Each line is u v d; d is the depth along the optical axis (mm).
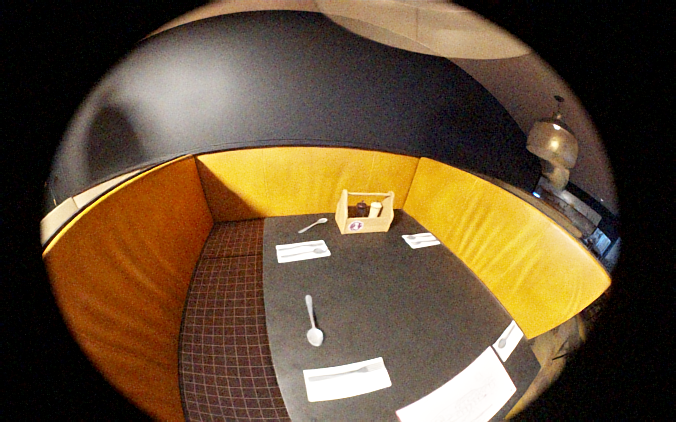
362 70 760
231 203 1169
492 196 752
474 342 301
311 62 657
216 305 636
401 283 553
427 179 1298
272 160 1049
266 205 1283
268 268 572
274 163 1068
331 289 520
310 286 524
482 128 1303
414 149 1374
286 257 624
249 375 369
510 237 647
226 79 589
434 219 1301
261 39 407
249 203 1222
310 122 1014
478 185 842
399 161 1320
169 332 362
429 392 186
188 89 523
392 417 134
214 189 1044
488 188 772
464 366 233
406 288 533
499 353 223
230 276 816
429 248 745
